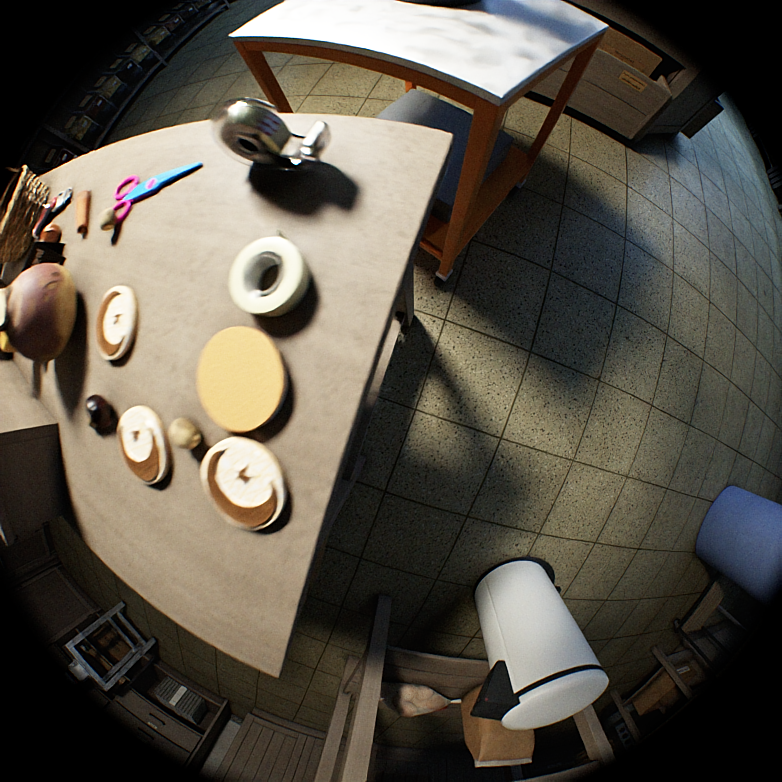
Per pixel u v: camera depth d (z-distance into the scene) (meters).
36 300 0.148
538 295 0.919
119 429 0.213
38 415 0.214
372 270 0.200
